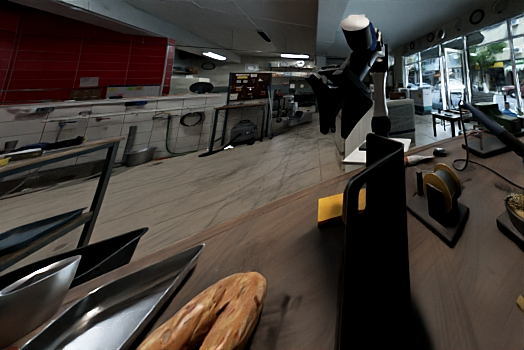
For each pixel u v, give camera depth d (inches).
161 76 184.28
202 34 226.29
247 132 135.58
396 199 6.75
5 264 44.60
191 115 132.97
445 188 10.02
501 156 18.94
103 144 55.15
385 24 197.79
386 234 6.15
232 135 131.94
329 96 12.29
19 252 45.89
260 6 153.27
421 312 6.99
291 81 386.58
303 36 235.90
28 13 161.90
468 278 7.93
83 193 90.49
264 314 7.40
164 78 185.51
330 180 15.32
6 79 155.25
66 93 163.46
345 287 4.81
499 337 6.52
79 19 149.54
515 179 14.79
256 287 7.32
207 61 327.35
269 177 80.27
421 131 134.26
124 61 176.39
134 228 61.90
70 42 166.96
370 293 5.45
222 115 140.23
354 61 12.23
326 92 12.10
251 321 6.75
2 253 45.59
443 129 138.54
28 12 161.96
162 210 68.41
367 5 151.24
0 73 153.44
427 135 123.67
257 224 11.56
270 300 7.78
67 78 164.37
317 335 6.70
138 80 178.29
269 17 175.07
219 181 82.72
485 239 9.55
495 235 9.79
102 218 69.81
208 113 136.93
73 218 53.95
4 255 45.82
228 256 9.85
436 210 10.19
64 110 113.68
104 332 7.88
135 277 9.12
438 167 12.11
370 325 5.39
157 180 92.50
